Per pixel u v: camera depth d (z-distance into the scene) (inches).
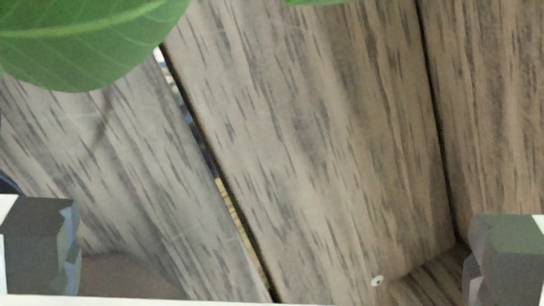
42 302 4.20
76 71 3.28
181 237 15.64
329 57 14.62
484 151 15.81
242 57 13.78
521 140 14.11
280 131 15.16
